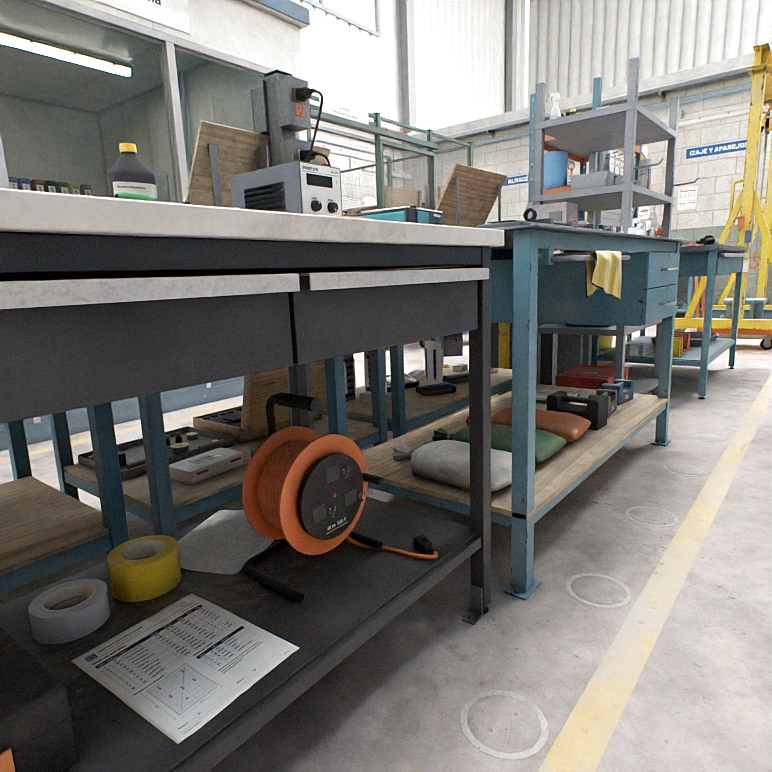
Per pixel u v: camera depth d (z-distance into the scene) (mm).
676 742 906
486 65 11651
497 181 2587
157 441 1354
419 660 1115
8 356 479
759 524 1636
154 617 958
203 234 589
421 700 1011
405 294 915
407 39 9220
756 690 1009
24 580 1158
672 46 11147
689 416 2809
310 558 1137
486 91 11748
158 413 1350
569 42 12370
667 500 1823
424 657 1123
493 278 2236
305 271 1425
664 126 2727
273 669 819
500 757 888
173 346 598
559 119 2544
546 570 1428
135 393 570
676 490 1901
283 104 1428
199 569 1109
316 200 1200
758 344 5107
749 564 1423
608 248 1582
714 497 1833
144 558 1023
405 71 9454
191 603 992
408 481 1523
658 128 2707
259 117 1492
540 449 1574
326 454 1022
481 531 1212
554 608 1268
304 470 994
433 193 6069
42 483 1606
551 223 1341
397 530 1245
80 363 526
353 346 826
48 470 2372
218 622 935
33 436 2788
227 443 1865
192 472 1542
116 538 1297
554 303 2095
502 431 1682
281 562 1125
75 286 490
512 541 1324
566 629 1193
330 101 4808
